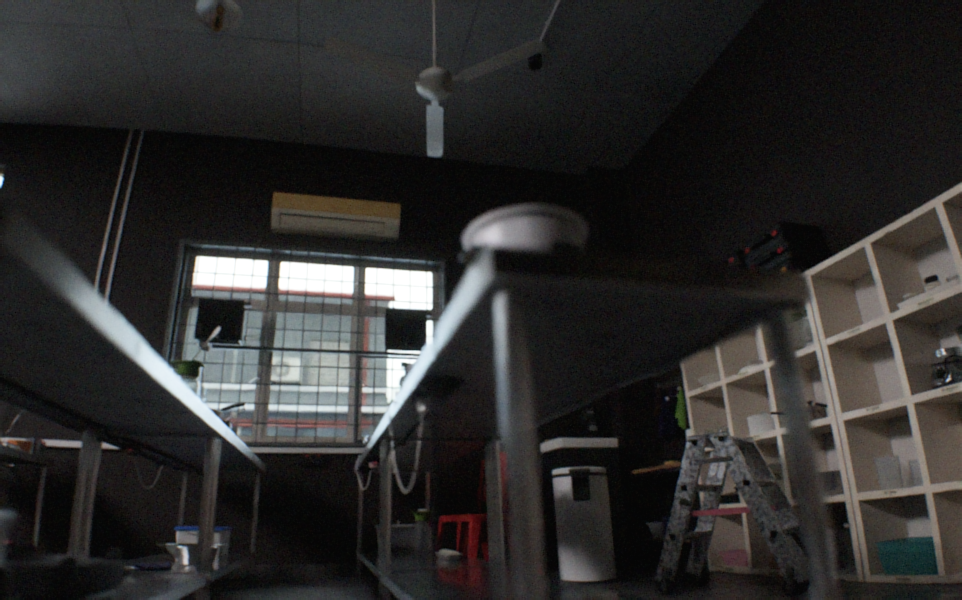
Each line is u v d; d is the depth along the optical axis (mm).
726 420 3930
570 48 4145
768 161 3676
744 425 3488
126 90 4356
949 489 2077
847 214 3036
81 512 2071
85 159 4631
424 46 4105
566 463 4262
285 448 4207
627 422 4749
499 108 4774
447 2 3733
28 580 1092
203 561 2112
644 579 3335
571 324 1090
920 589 2028
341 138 5100
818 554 818
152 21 3728
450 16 3848
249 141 5037
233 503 4024
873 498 2441
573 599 1380
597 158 5481
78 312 911
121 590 1536
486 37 4036
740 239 3938
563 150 5351
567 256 854
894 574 2314
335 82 4427
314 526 4097
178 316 4409
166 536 3847
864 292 2901
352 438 4452
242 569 3885
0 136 4519
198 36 3896
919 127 2577
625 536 4172
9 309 937
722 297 971
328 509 4158
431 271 4963
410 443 2756
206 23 2969
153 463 3987
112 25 3722
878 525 2504
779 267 3131
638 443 4707
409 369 2915
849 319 2884
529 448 769
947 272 2427
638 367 1425
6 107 4388
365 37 4003
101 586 1251
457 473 4459
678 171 4721
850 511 2560
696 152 4479
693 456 2775
